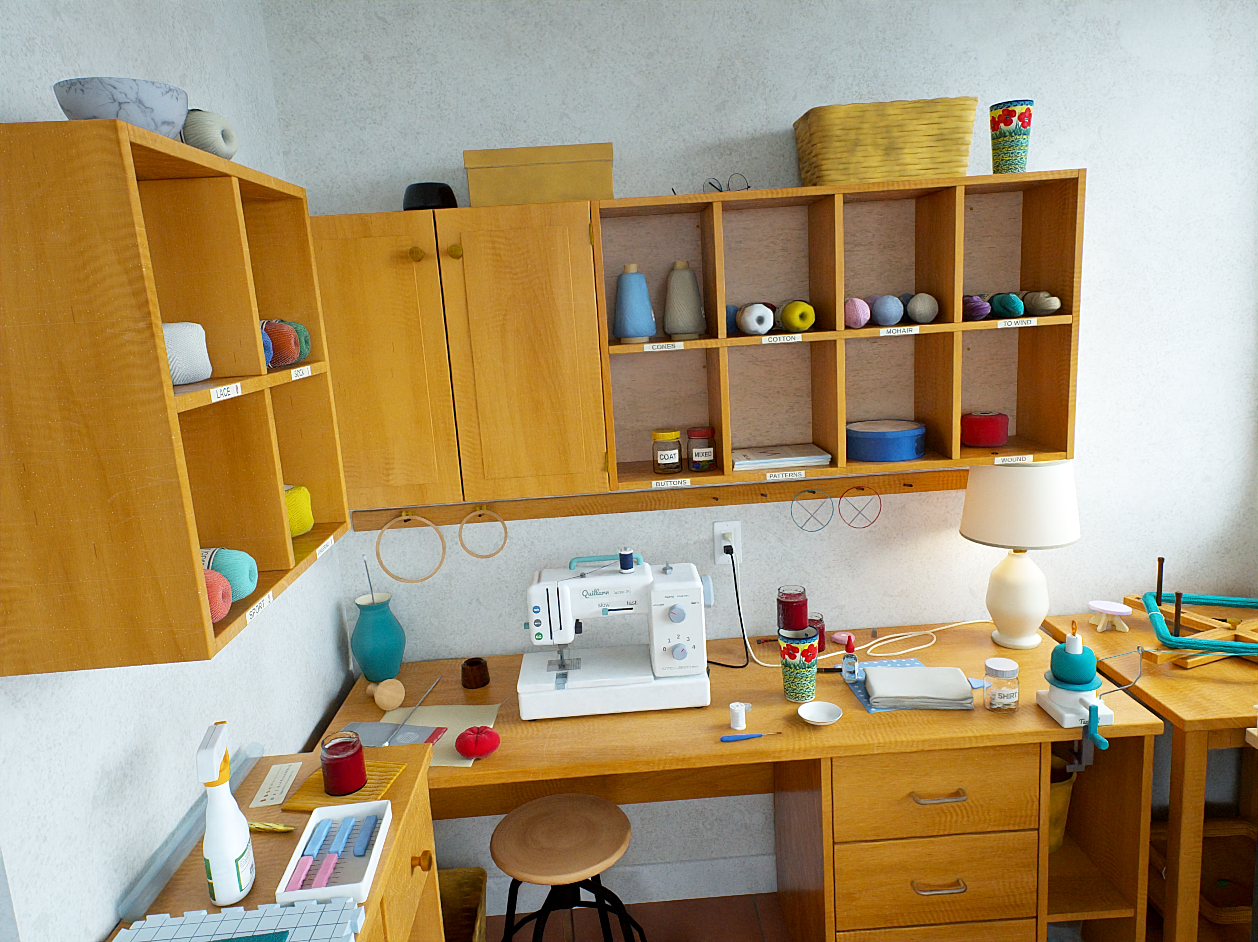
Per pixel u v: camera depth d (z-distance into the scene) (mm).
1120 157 2108
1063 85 2071
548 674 1920
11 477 928
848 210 2098
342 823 1349
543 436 1906
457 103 2023
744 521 2246
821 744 1734
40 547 944
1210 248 2159
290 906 1181
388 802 1372
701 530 2246
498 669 2180
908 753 1762
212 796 1200
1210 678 1915
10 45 1101
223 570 1076
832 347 1951
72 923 1102
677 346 1901
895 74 2050
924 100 1840
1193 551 2311
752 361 2159
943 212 1936
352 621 2256
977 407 2205
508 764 1732
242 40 1843
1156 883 2137
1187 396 2229
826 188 1850
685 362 2153
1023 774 1781
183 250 1149
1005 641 2127
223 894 1199
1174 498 2281
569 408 1897
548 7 1992
